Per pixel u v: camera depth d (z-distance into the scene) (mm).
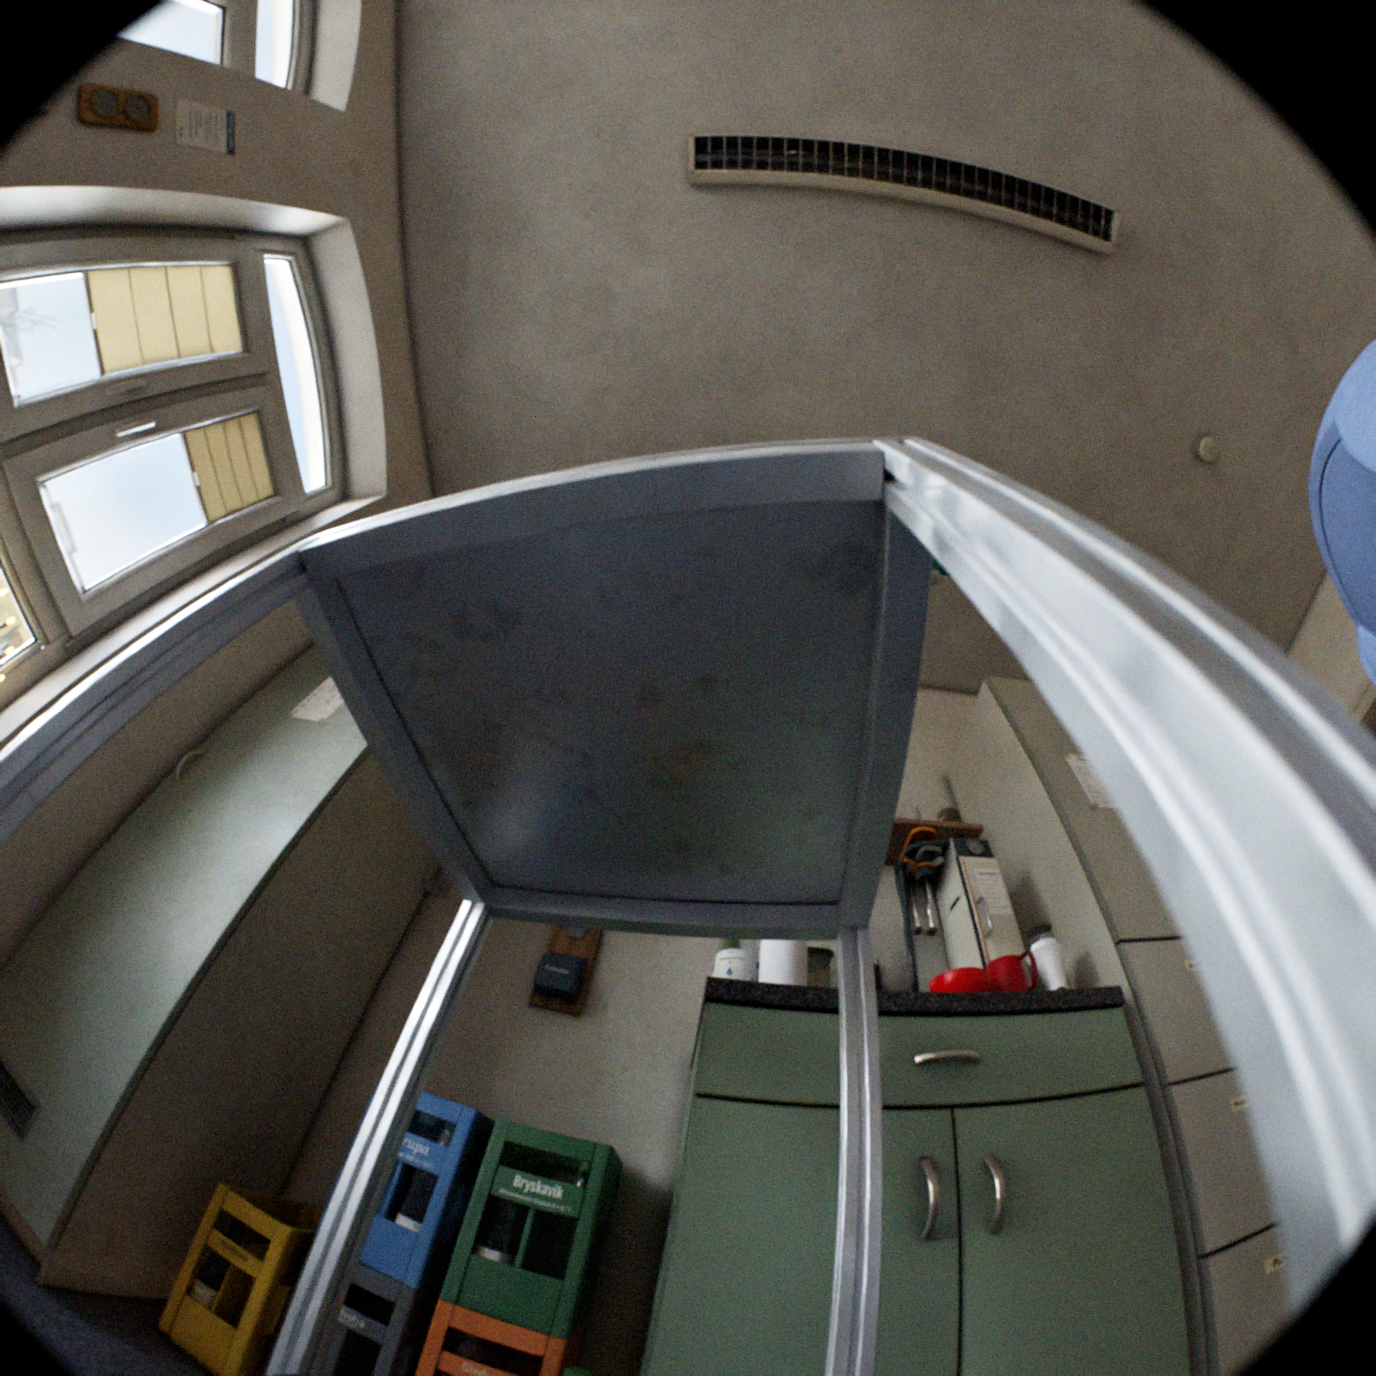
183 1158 492
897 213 1144
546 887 730
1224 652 72
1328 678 1295
